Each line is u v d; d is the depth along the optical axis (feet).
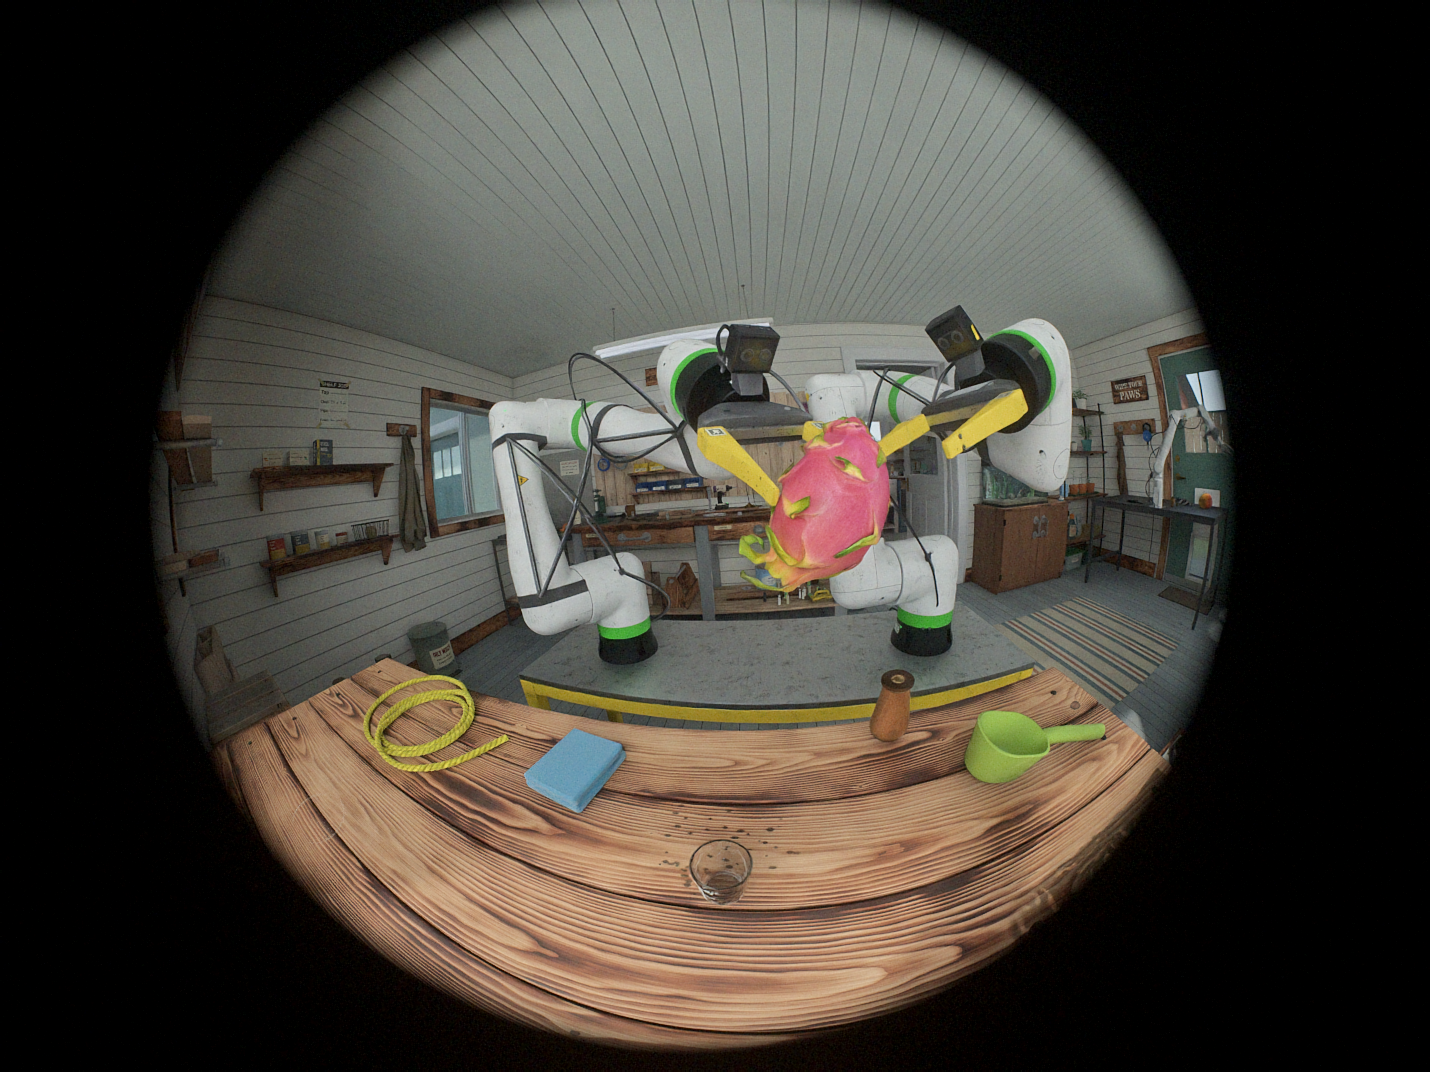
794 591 7.743
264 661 1.827
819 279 5.637
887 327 7.479
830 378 2.120
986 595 6.590
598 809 0.696
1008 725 0.565
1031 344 0.617
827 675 1.907
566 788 0.709
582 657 2.461
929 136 1.520
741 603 7.570
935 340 0.764
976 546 7.478
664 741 1.016
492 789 0.706
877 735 0.814
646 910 0.369
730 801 0.722
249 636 1.664
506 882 0.380
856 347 7.683
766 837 0.573
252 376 1.773
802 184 2.987
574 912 0.339
